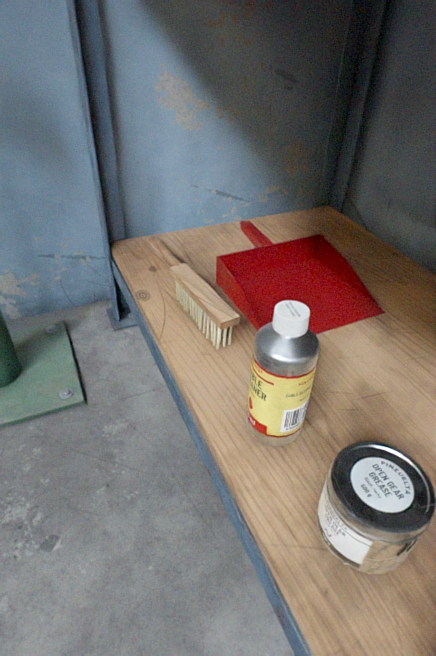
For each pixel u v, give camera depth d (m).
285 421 0.521
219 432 0.569
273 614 0.580
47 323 1.036
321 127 1.101
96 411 0.844
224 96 0.957
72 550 0.637
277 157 1.100
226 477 0.526
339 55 1.011
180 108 0.934
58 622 0.566
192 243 0.979
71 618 0.570
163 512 0.687
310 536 0.464
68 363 0.930
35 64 0.787
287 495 0.501
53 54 0.789
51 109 0.838
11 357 0.861
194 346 0.702
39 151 0.871
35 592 0.593
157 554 0.636
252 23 0.895
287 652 0.547
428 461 0.543
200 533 0.663
